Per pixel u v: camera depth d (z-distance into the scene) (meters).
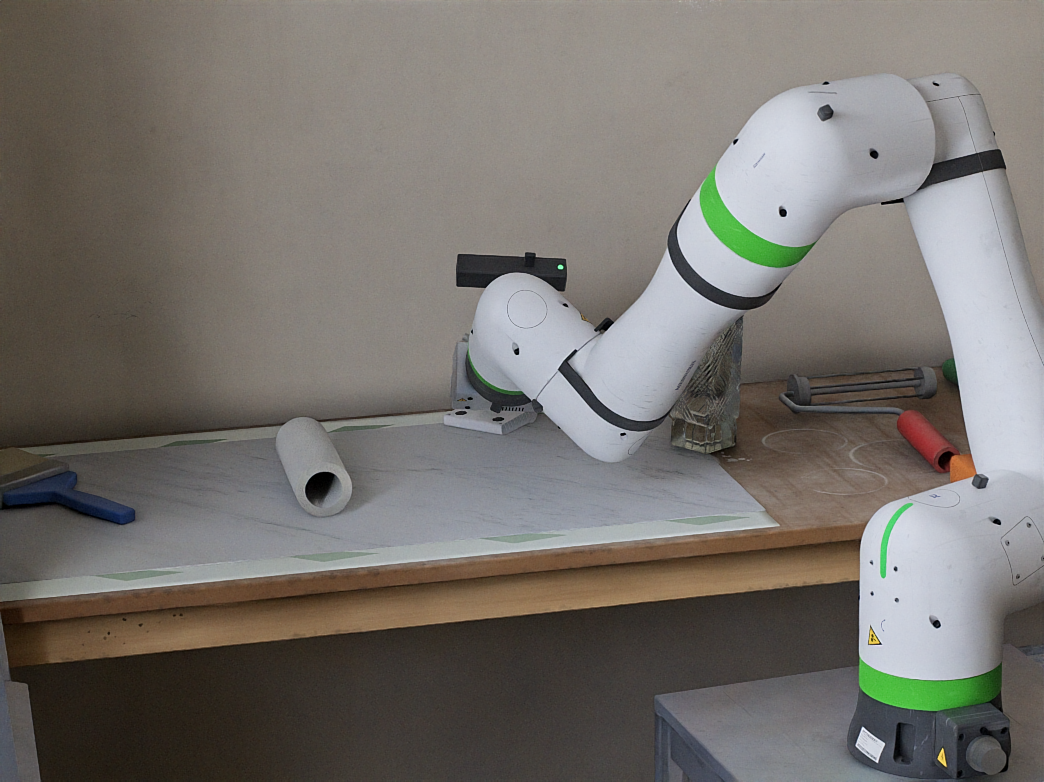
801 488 2.877
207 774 3.280
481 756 3.359
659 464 2.969
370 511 2.829
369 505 2.849
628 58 3.164
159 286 3.106
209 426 3.164
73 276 3.079
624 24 3.152
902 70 3.247
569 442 3.059
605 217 3.209
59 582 2.637
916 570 2.411
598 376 2.730
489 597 2.729
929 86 2.565
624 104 3.177
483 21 3.112
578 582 2.748
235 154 3.086
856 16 3.215
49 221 3.056
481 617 2.733
